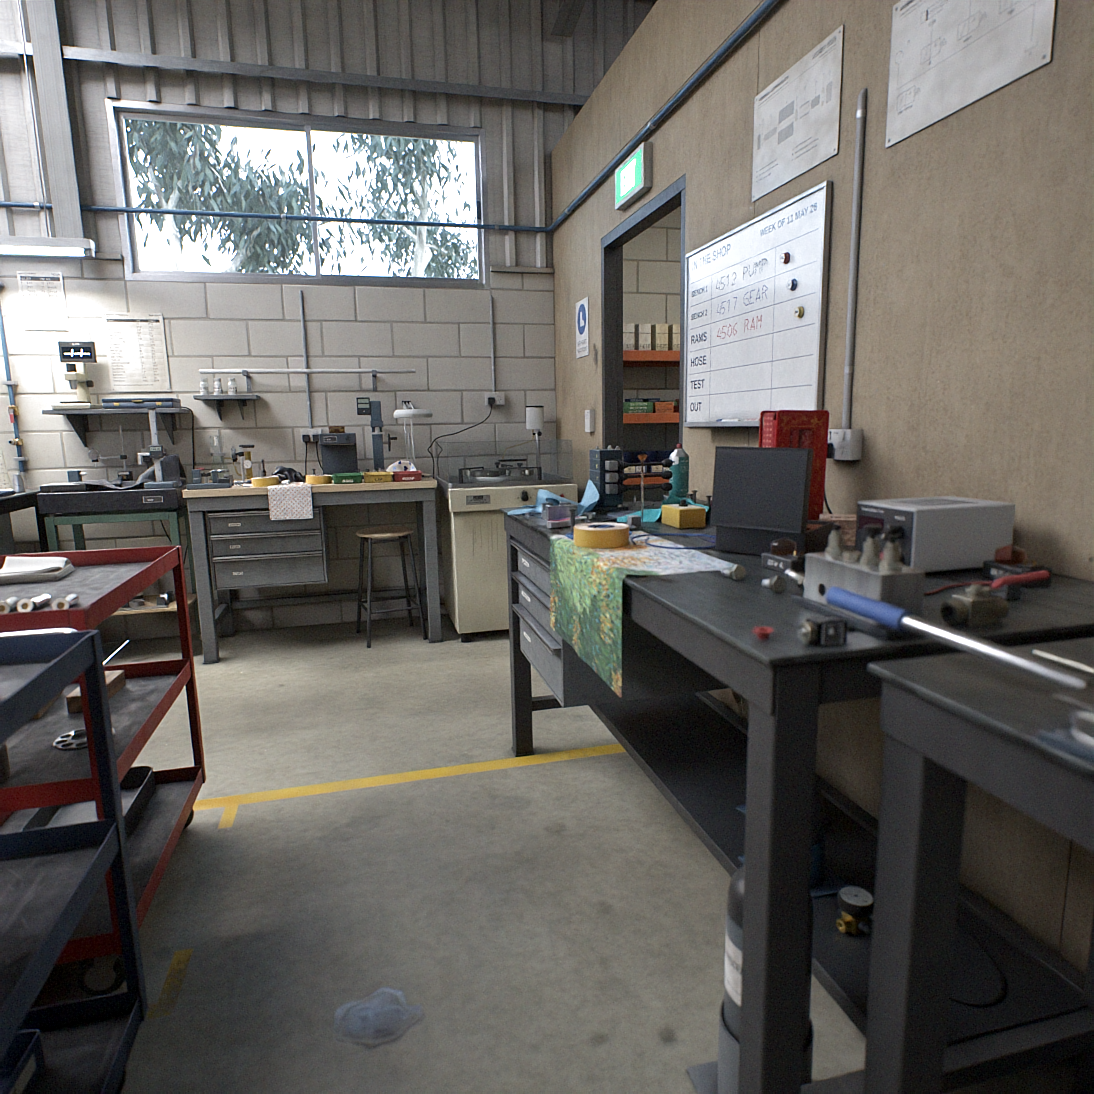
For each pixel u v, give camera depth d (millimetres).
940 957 860
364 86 4065
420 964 1628
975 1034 1169
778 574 1363
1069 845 1349
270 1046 1419
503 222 4369
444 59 4125
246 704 3193
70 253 3633
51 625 1373
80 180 3782
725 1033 1228
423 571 4473
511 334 4482
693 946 1666
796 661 893
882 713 857
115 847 1251
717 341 2499
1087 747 605
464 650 3898
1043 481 1354
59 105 3623
